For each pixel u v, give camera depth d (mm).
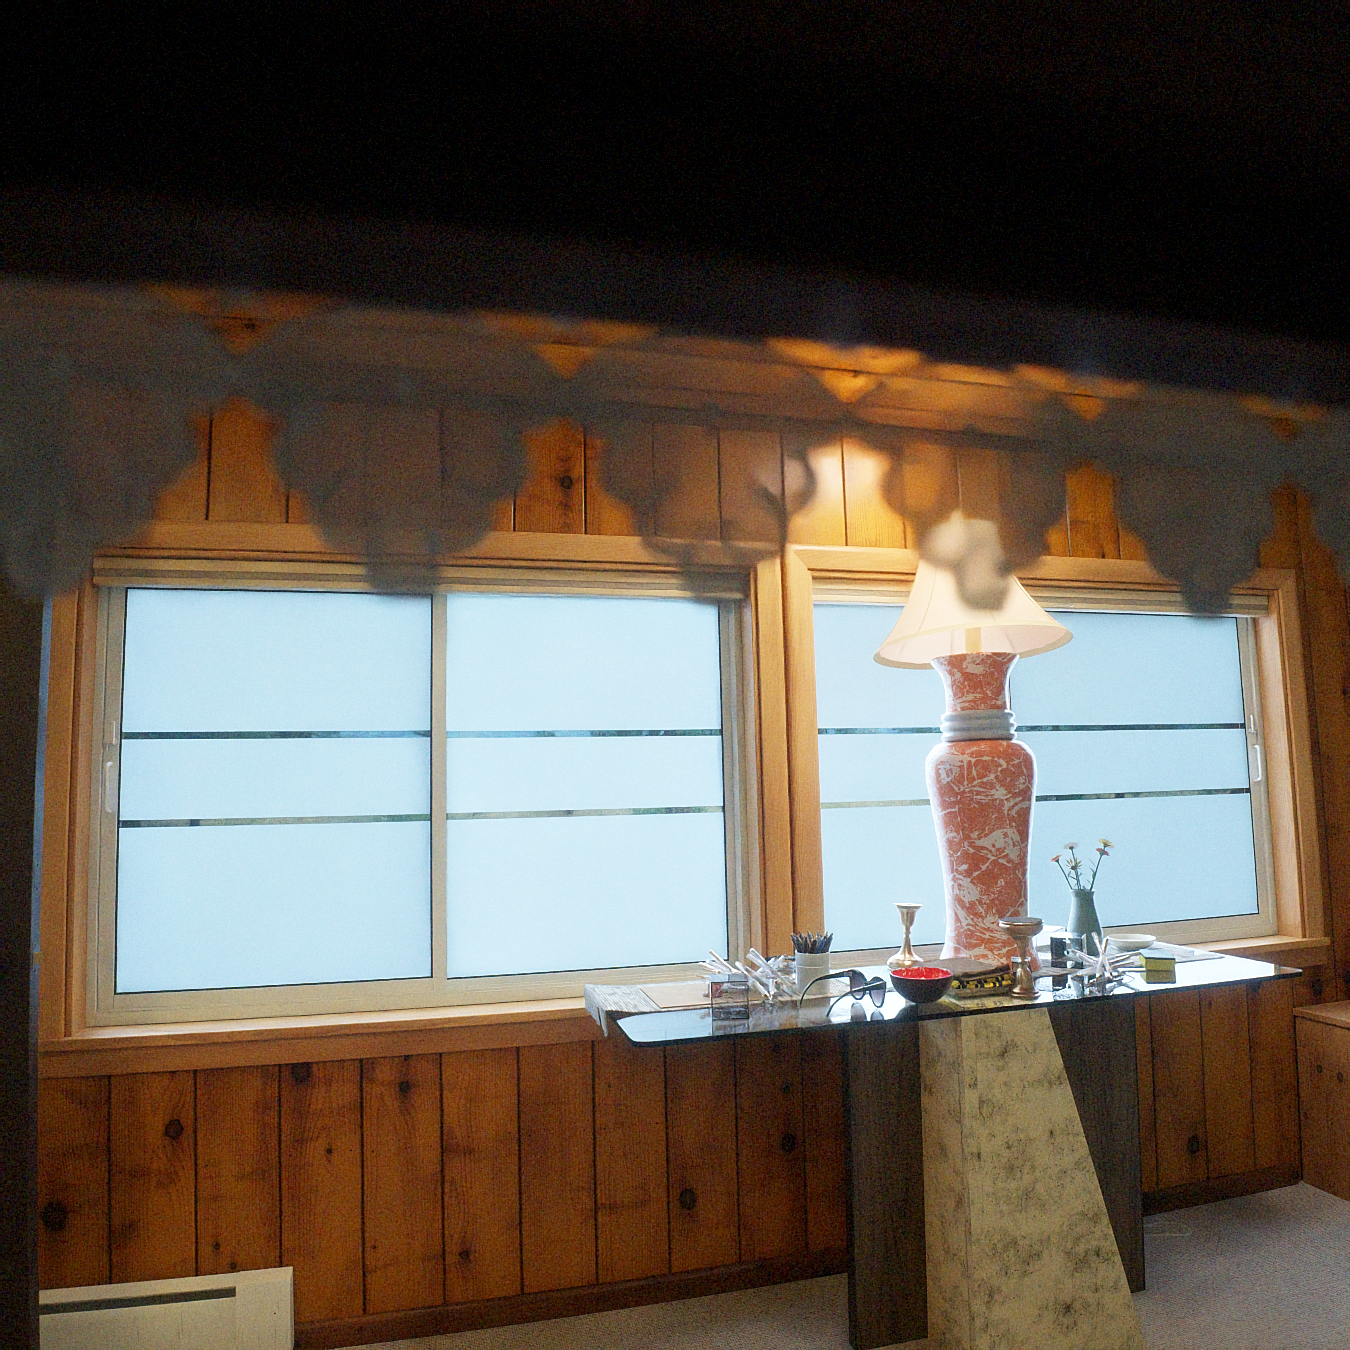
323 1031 2114
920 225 223
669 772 2548
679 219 207
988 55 198
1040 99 211
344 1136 2123
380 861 2308
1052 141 226
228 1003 2180
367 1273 2101
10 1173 1547
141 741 2203
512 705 2464
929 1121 2073
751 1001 2078
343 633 2344
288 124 188
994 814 2302
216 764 2239
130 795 2184
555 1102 2246
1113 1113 2229
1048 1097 1981
